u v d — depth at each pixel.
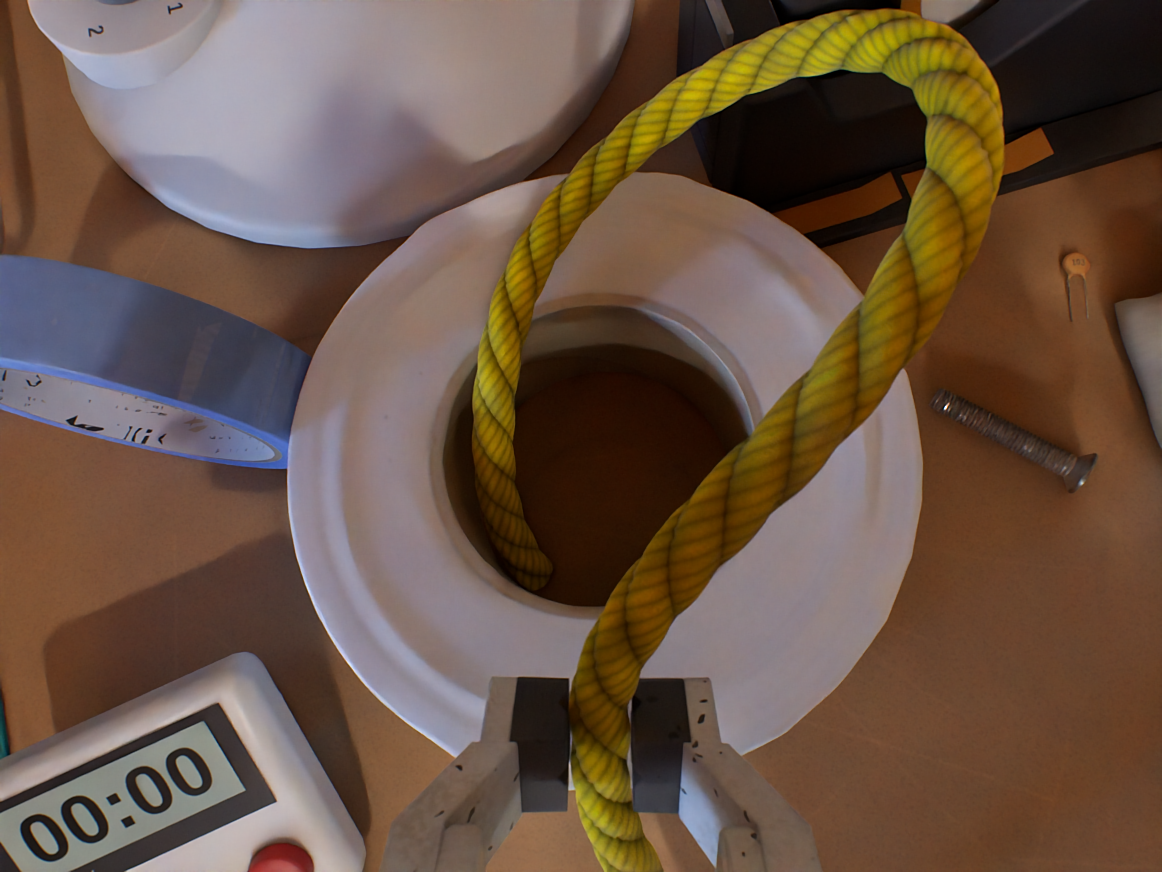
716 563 0.122
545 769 0.142
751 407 0.204
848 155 0.255
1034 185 0.272
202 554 0.259
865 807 0.228
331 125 0.268
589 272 0.216
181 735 0.201
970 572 0.242
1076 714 0.230
